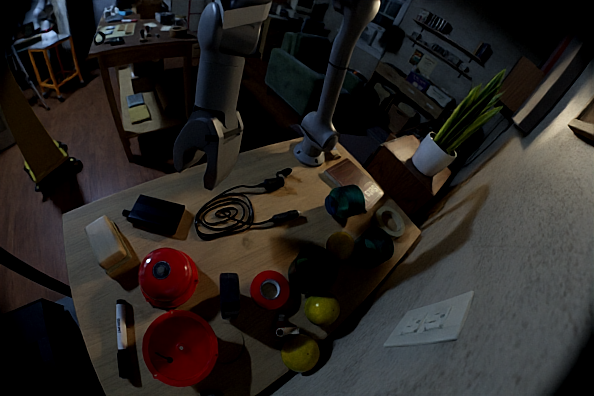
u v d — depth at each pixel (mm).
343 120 2648
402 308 294
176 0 2095
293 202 543
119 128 1096
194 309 325
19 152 945
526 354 69
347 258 440
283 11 2935
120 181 1215
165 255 319
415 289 323
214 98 258
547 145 257
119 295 287
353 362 239
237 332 325
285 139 2026
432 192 722
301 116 2117
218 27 200
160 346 228
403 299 324
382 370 179
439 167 719
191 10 2347
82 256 292
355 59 3335
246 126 1974
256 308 362
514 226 204
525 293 111
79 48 2140
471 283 198
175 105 1385
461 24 1874
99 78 1803
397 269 538
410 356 169
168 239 384
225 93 261
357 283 455
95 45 713
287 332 342
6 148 887
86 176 1128
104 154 1283
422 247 531
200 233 413
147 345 212
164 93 1407
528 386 50
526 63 601
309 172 630
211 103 261
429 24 2065
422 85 2346
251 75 2728
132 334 259
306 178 611
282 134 2062
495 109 532
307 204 553
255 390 271
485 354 99
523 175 286
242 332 328
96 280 282
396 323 263
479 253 239
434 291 261
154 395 213
